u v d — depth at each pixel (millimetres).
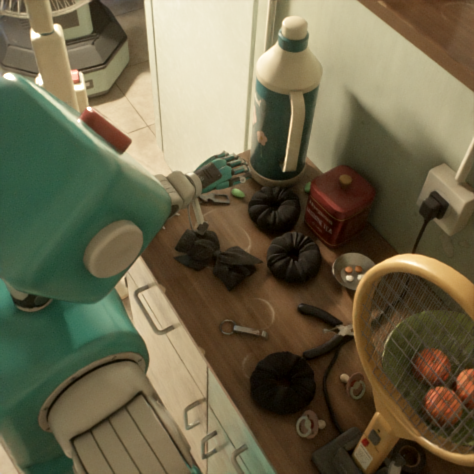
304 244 1157
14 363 506
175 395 1488
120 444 491
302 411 989
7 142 430
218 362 1035
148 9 1882
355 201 1122
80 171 403
